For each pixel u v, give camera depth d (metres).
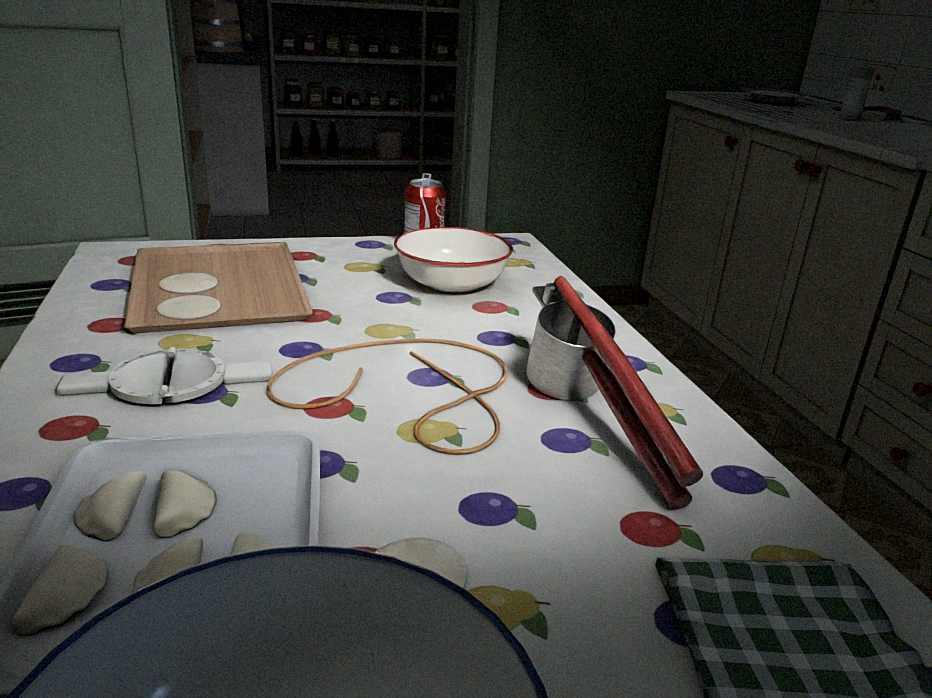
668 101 2.810
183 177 2.407
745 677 0.480
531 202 2.849
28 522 0.586
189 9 3.419
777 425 2.316
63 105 2.195
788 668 0.491
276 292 1.023
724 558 0.593
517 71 2.621
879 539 1.842
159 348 0.867
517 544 0.594
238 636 0.441
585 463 0.703
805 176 2.125
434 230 1.157
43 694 0.359
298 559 0.444
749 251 2.405
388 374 0.841
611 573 0.570
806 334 2.172
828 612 0.538
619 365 0.708
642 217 2.997
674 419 0.786
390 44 4.848
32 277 2.332
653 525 0.626
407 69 5.189
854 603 0.545
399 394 0.801
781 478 0.699
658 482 0.653
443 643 0.428
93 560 0.535
